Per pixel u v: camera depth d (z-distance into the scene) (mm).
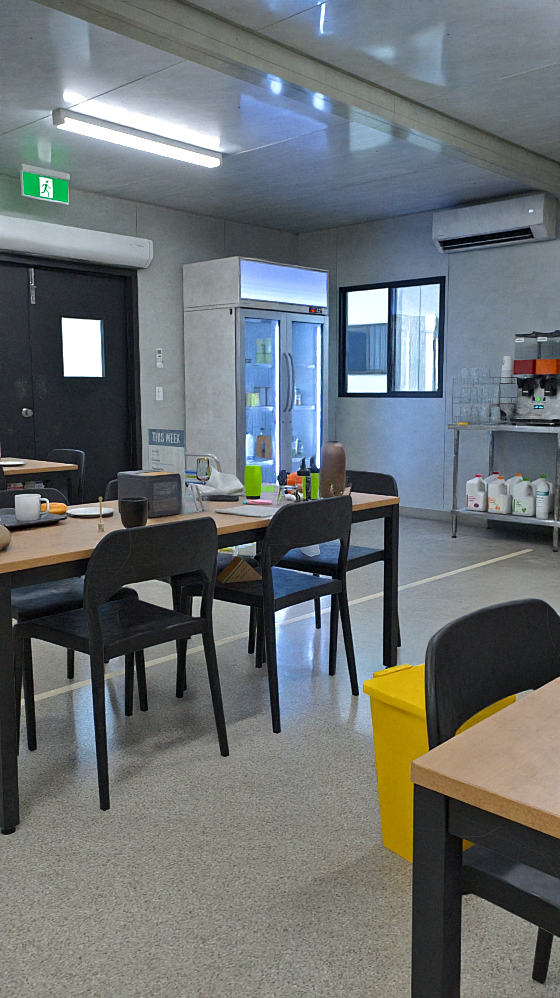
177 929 1856
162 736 2869
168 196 6712
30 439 6425
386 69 4069
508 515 6349
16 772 2245
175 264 7211
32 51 3861
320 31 3640
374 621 4267
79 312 6645
